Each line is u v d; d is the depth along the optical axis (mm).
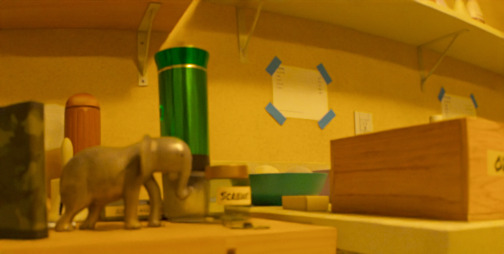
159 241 325
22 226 343
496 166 289
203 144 493
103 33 783
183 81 476
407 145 343
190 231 381
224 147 871
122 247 318
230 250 341
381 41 962
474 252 267
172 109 484
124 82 804
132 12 705
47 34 755
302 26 895
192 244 332
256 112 883
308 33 901
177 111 482
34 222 338
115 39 790
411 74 998
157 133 831
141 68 806
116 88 801
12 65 744
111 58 792
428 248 276
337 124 941
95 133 675
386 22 863
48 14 686
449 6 1031
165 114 492
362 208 416
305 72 905
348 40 933
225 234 344
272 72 882
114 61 795
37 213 339
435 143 309
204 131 493
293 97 902
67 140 571
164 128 497
